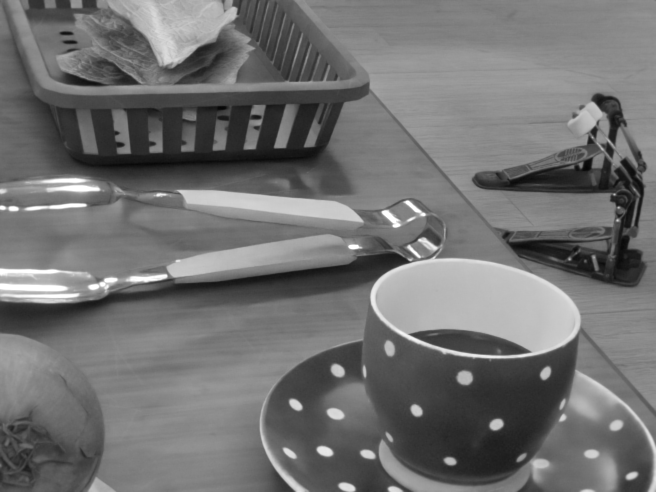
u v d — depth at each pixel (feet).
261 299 2.444
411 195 2.863
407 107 10.048
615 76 10.932
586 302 7.733
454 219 2.781
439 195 2.873
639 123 10.117
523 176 8.970
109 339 2.292
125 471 1.991
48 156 2.890
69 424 1.757
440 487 1.940
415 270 2.021
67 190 2.285
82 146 2.820
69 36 3.487
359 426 2.069
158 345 2.288
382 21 11.675
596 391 2.134
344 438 2.037
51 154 2.900
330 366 2.151
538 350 2.025
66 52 3.389
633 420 2.068
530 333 2.034
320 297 2.466
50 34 3.488
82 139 2.952
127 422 2.094
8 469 1.710
